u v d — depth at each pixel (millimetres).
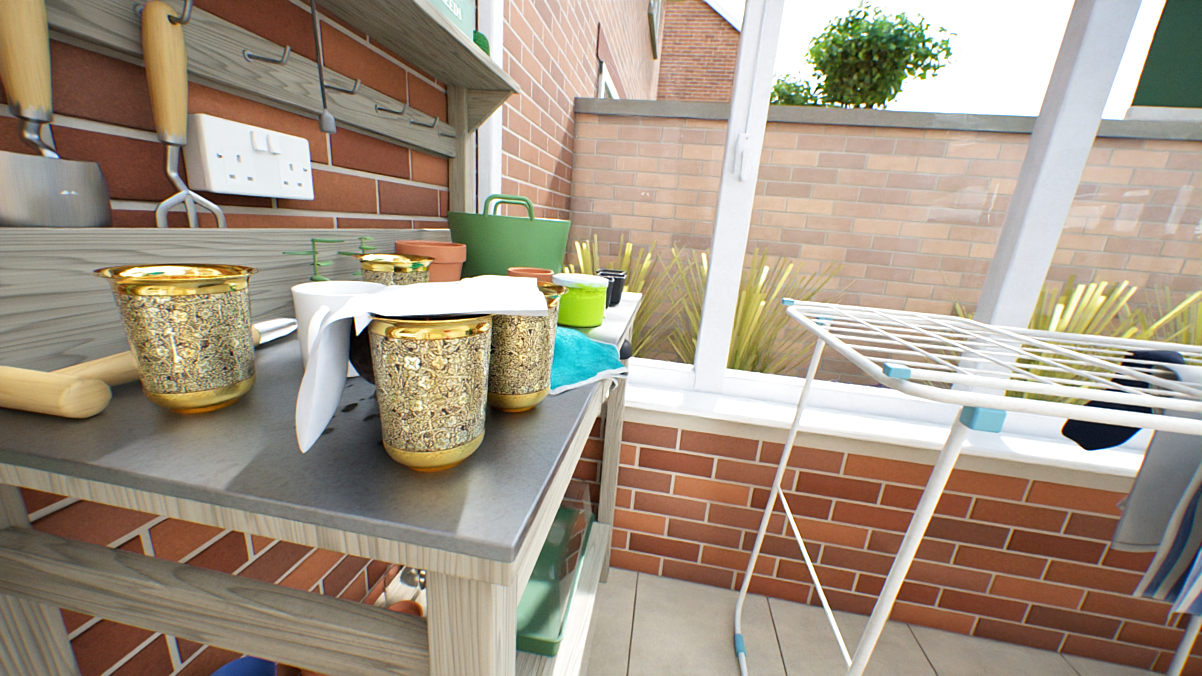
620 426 1148
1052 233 1029
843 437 1127
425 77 931
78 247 369
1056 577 1123
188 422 317
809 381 989
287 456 285
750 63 1042
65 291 365
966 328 932
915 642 1175
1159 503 689
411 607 853
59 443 279
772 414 1150
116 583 323
